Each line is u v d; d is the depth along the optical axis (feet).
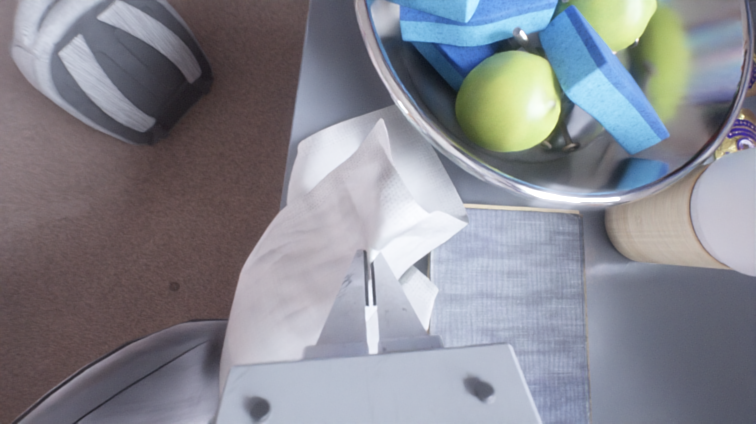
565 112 0.934
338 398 0.346
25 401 2.697
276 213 3.169
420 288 0.802
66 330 2.799
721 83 0.829
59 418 0.699
